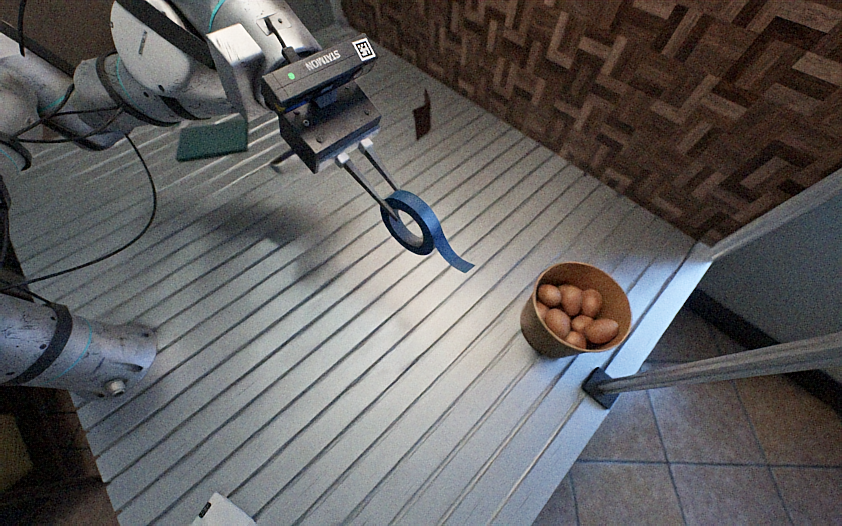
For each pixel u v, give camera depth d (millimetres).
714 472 1286
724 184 650
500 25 788
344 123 337
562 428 566
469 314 670
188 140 899
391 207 374
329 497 512
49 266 718
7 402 1216
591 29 649
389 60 1138
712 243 733
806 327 1289
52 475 1104
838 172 513
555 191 841
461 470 532
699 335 1568
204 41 336
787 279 1227
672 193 739
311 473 528
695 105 603
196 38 311
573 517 1209
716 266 1402
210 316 663
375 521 498
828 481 1277
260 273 710
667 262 738
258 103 344
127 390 585
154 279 699
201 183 839
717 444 1336
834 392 1356
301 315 663
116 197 813
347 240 756
